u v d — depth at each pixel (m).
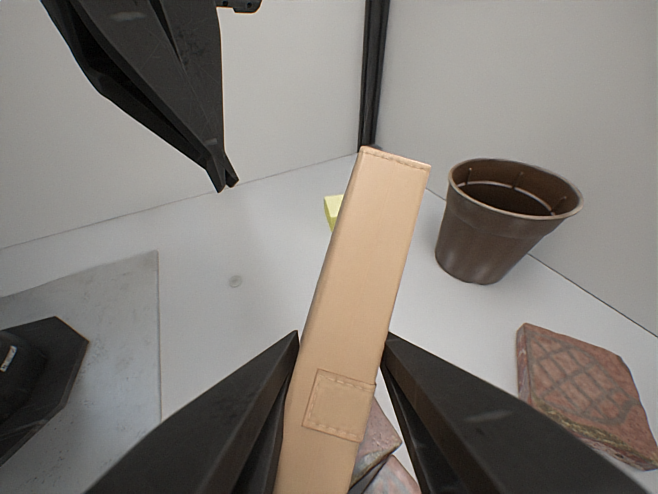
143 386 0.313
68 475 0.255
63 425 0.286
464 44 0.434
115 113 0.479
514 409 0.051
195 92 0.092
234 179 0.109
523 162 0.385
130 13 0.076
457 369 0.067
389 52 0.587
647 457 0.234
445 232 0.403
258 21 0.490
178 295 0.423
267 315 0.389
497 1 0.372
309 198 0.619
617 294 0.364
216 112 0.098
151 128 0.106
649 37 0.266
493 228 0.322
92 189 0.537
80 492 0.245
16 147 0.447
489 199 0.434
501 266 0.371
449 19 0.442
